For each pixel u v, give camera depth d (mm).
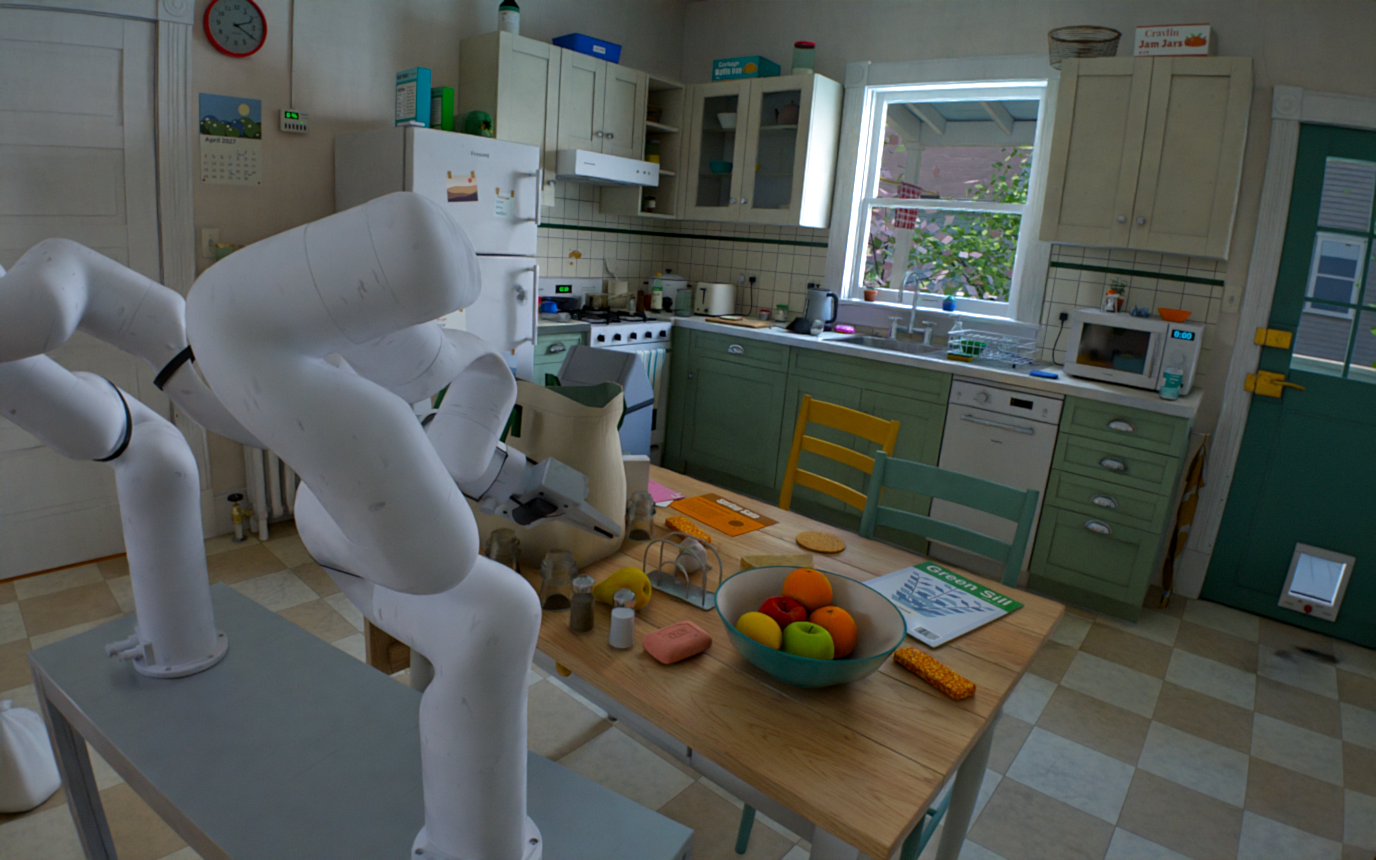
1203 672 2376
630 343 3727
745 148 3856
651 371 3796
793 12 3887
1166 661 2449
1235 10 2548
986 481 1550
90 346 2478
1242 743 1977
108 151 2382
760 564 1284
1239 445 2831
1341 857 1458
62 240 693
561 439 1188
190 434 2790
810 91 3553
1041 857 1578
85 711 794
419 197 455
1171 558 2738
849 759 836
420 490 483
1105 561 2705
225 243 2706
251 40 2622
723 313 4170
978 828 1672
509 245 2974
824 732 883
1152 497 2559
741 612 1083
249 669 924
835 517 3564
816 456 3524
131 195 2465
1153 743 1993
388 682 930
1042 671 2376
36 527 2434
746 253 4314
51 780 1470
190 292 433
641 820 735
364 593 609
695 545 1279
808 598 1054
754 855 1576
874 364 3248
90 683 847
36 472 2410
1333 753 1890
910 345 3565
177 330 746
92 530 2588
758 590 1118
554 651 1038
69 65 2213
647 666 1000
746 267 4328
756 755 835
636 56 4153
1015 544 1485
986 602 1239
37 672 873
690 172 4123
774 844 1611
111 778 1581
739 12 4115
